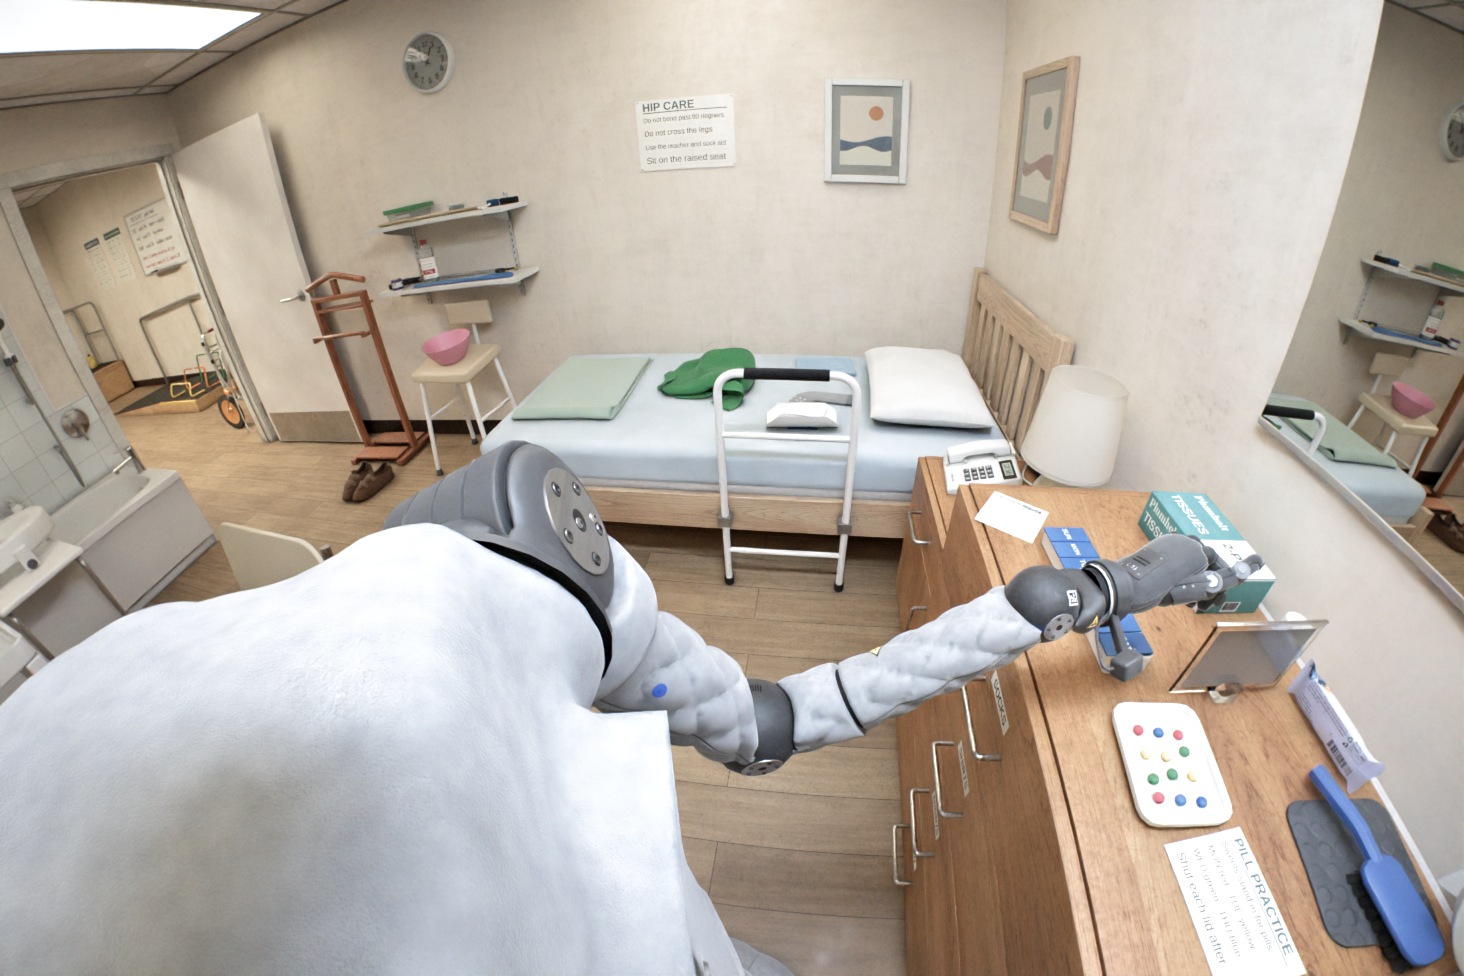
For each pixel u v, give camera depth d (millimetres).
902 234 2115
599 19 1755
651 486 1837
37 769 71
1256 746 447
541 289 2481
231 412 3365
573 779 166
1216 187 699
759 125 1947
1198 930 316
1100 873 381
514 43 1828
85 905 54
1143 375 992
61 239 3900
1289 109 503
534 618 192
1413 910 241
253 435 3319
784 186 2077
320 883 72
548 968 90
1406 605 382
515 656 177
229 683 105
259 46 1817
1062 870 397
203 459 3055
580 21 1764
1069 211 1295
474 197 2244
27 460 1568
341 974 60
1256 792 405
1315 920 287
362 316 2682
